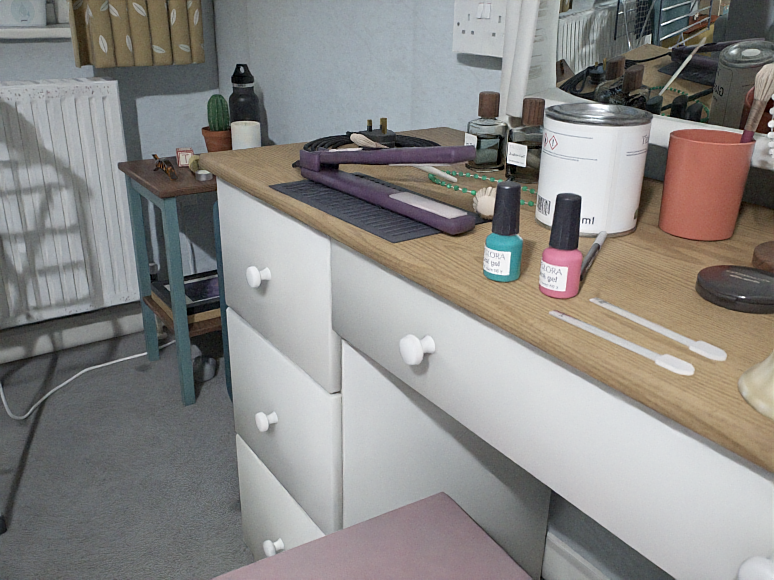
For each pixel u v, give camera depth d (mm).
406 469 1000
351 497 956
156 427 1743
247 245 1000
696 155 681
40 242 1870
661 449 481
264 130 1930
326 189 858
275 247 924
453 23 1234
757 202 860
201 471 1589
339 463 926
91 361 2040
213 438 1705
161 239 2178
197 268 2275
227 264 1079
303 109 1730
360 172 947
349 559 718
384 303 733
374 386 915
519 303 561
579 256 561
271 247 935
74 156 1843
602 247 687
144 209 2119
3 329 2004
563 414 551
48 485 1536
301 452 992
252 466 1173
